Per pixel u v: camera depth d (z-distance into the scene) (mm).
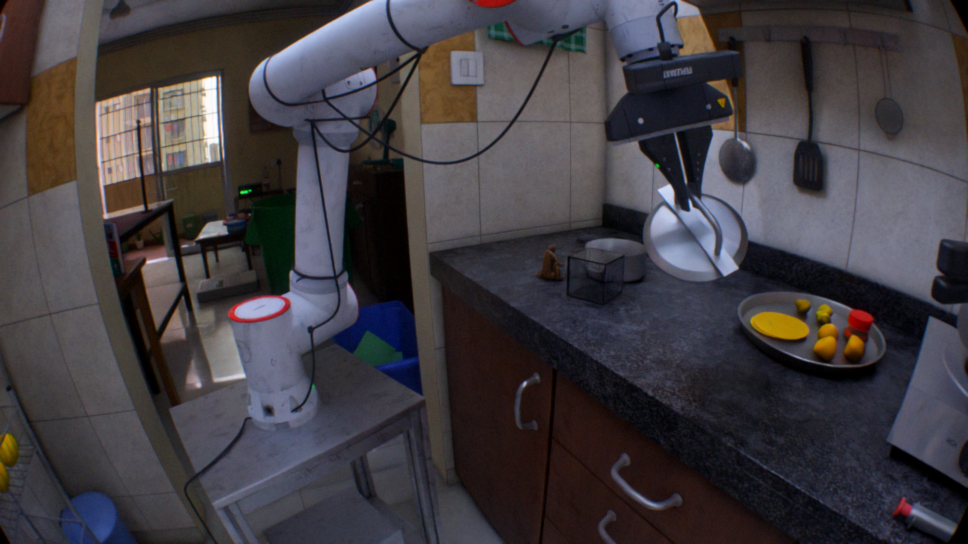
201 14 3488
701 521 452
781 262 815
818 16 581
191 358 2172
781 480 323
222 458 613
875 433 330
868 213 607
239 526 548
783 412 418
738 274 885
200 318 2722
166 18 3204
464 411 1166
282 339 692
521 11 365
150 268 3991
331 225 740
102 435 799
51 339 685
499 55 1061
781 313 669
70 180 648
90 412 773
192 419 704
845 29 531
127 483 854
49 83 537
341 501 1001
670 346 604
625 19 393
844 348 521
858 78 549
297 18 4268
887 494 238
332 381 871
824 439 354
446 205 1113
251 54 4159
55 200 634
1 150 486
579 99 1208
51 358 690
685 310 721
